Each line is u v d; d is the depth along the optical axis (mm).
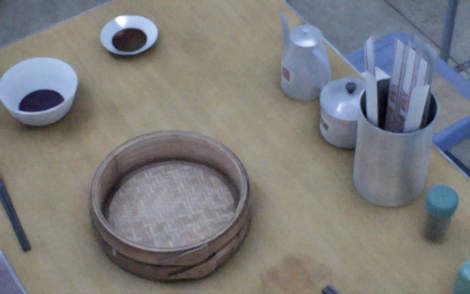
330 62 1605
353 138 1462
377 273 1330
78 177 1447
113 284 1321
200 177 1424
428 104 1333
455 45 2689
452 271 1331
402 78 1322
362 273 1331
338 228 1382
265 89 1565
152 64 1605
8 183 1440
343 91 1453
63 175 1450
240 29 1660
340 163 1462
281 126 1512
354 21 2756
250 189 1430
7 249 1360
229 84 1573
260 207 1408
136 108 1540
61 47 1634
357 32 2726
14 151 1481
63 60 1613
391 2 2810
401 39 2041
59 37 1651
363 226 1384
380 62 1998
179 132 1412
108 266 1341
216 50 1626
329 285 1311
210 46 1633
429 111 1368
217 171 1432
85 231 1381
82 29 1664
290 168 1456
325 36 2716
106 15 1687
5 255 1353
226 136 1499
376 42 2035
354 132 1453
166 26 1666
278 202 1414
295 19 1676
